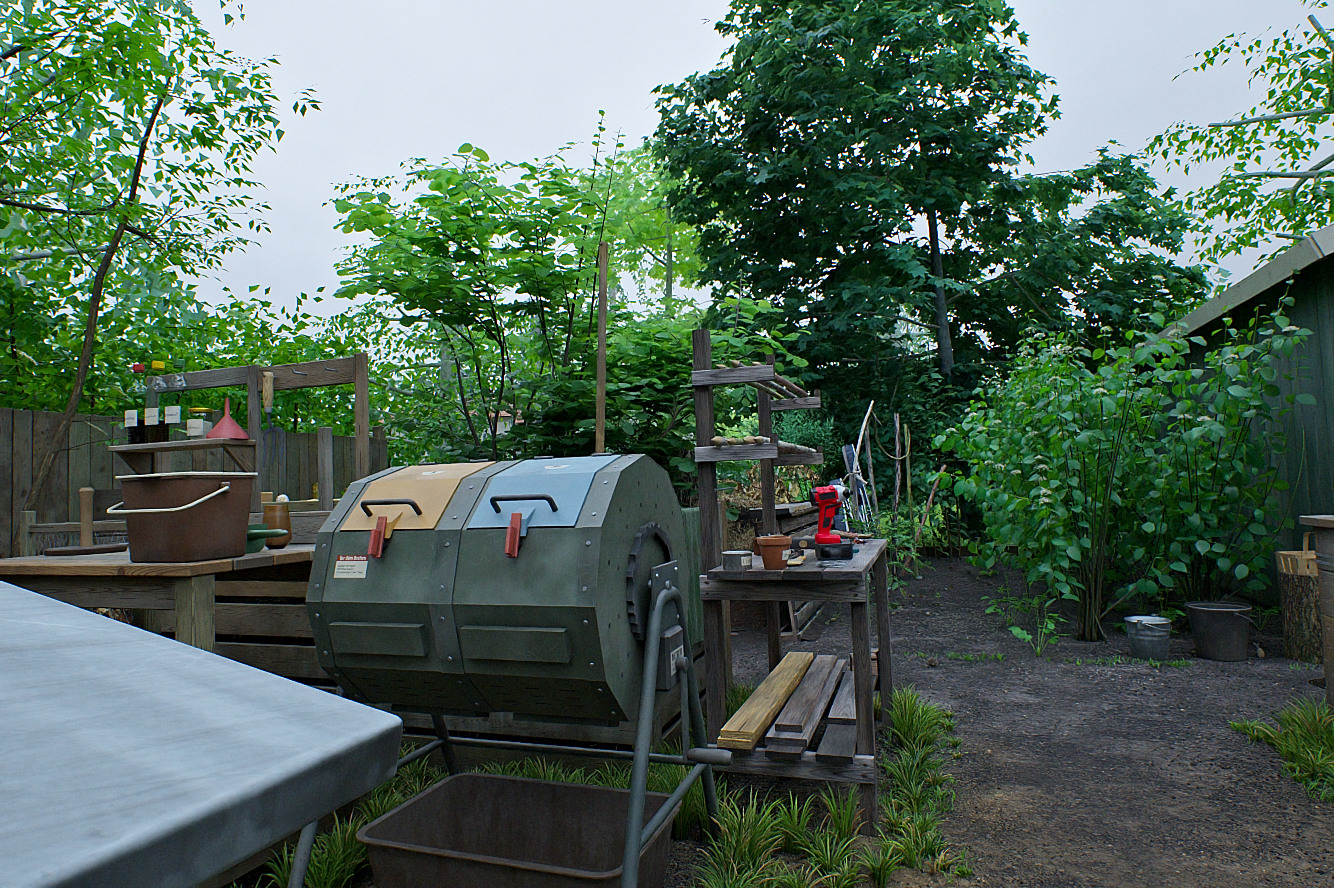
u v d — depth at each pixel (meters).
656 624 1.661
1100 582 4.447
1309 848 1.950
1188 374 4.362
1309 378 4.030
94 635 0.154
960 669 3.932
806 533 5.654
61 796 0.098
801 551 2.556
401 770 2.572
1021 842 2.054
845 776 2.133
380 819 1.874
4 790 0.097
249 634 2.941
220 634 3.121
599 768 2.450
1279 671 3.637
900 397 10.165
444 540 1.639
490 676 1.607
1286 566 3.899
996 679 3.706
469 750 2.607
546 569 1.543
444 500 1.721
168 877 0.097
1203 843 2.005
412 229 5.300
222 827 0.104
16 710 0.118
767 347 5.895
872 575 7.663
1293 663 3.771
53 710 0.120
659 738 2.489
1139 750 2.694
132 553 1.823
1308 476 4.528
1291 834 2.032
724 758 1.680
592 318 6.368
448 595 1.595
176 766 0.110
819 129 8.036
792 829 1.997
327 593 1.701
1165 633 3.939
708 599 2.283
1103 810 2.228
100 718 0.120
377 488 1.823
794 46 8.641
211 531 1.818
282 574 2.330
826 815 2.275
